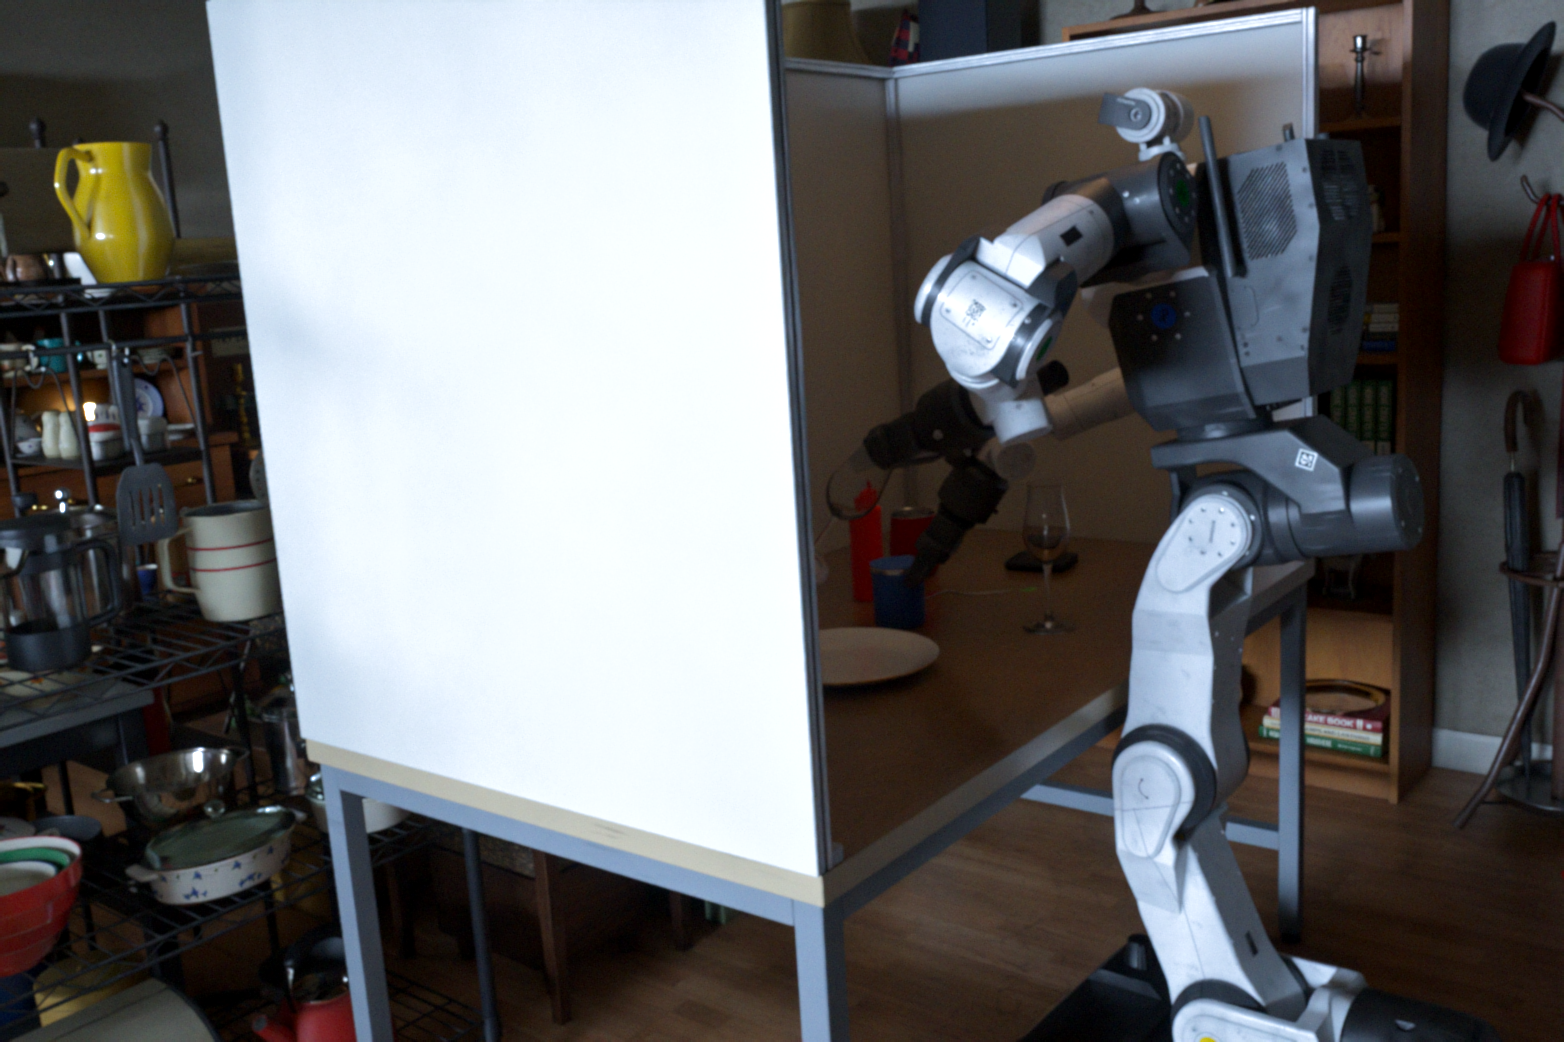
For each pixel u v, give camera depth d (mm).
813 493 2769
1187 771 1808
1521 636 3079
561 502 1501
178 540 2574
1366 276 1735
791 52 3879
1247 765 1911
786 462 1308
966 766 1646
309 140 1646
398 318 1608
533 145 1429
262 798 2414
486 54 1445
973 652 2091
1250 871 2963
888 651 2098
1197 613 1769
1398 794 3250
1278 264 1610
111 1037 1977
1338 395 3248
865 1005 2540
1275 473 1691
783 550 1330
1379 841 3064
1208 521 1728
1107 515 2771
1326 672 3572
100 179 1789
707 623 1406
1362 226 1693
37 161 2003
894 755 1696
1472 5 3111
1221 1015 1838
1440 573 3377
